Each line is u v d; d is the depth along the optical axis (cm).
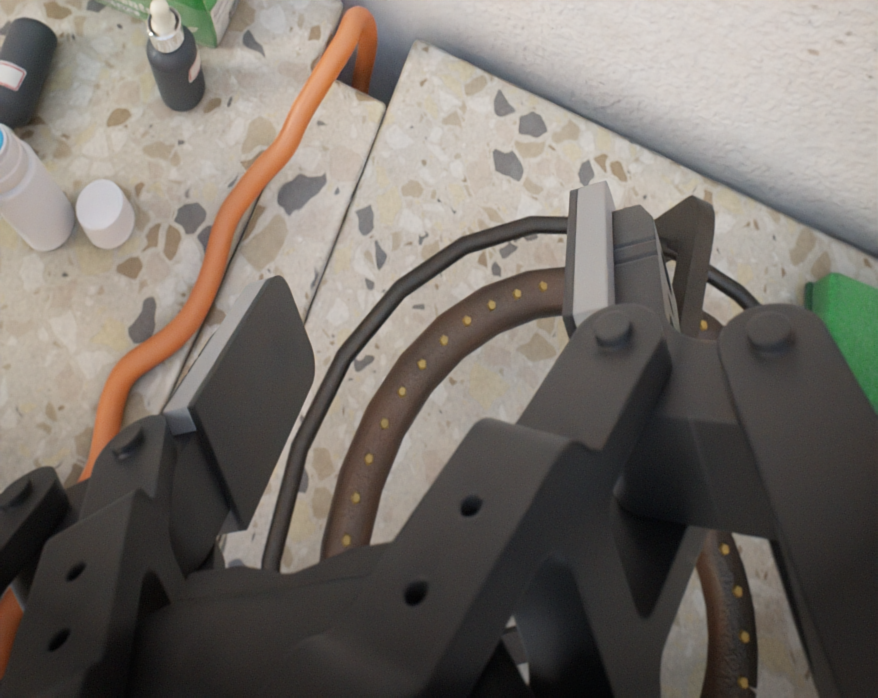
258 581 8.9
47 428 45.3
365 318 42.5
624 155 57.2
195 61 51.1
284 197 52.8
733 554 38.7
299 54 57.5
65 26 56.2
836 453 7.1
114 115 53.8
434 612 6.7
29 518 11.6
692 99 54.1
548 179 55.7
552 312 43.4
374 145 55.4
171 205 51.6
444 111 57.0
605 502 8.2
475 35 59.0
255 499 13.5
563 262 53.2
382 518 45.4
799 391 7.9
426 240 52.7
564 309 10.9
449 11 58.1
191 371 13.7
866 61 45.0
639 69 54.0
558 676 8.6
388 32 63.7
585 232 12.4
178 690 7.9
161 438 12.0
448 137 56.1
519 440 8.1
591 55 55.0
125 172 52.2
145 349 46.4
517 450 8.0
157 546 10.2
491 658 7.0
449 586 6.9
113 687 7.8
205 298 47.9
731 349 8.8
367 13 53.2
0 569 11.1
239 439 13.5
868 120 48.5
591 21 52.3
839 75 46.7
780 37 46.4
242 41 57.4
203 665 8.1
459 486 7.9
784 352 8.4
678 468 9.2
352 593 8.1
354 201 53.4
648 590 9.0
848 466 7.0
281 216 52.2
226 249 49.0
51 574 9.3
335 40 49.8
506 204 54.5
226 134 54.2
